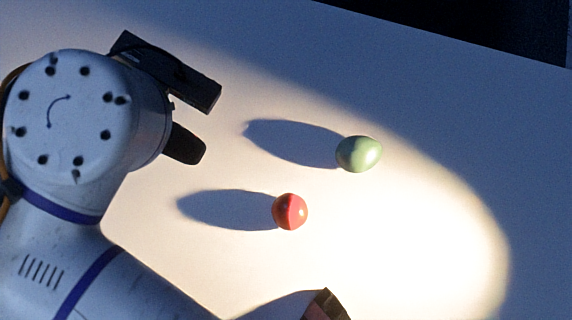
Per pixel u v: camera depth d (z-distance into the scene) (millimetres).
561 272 928
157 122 516
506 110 1049
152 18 1162
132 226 987
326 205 989
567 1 2151
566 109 1045
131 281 436
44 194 440
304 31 1135
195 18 1158
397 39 1119
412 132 1038
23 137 441
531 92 1062
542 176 995
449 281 929
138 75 511
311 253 956
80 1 1186
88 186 451
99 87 441
